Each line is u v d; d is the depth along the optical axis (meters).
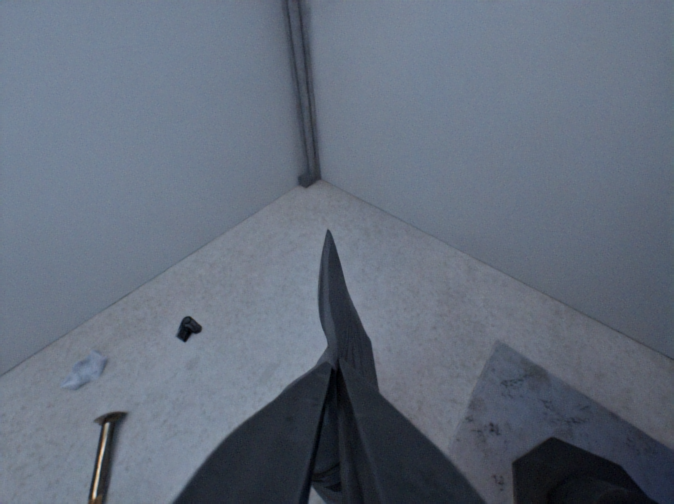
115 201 0.474
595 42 0.298
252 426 0.053
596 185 0.377
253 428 0.053
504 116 0.403
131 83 0.406
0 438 0.412
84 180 0.424
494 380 0.431
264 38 0.527
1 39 0.300
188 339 0.511
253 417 0.056
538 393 0.416
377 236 0.681
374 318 0.525
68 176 0.406
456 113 0.449
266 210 0.772
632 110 0.310
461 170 0.507
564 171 0.393
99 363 0.470
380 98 0.533
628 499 0.278
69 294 0.496
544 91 0.354
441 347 0.481
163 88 0.441
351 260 0.630
